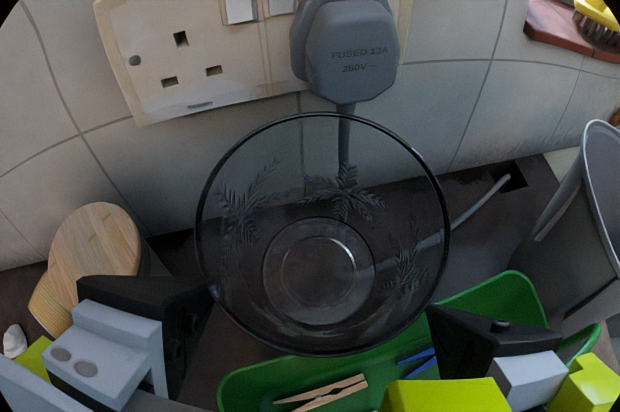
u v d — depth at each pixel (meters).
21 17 0.109
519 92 0.281
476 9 0.197
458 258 0.320
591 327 0.132
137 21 0.126
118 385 0.053
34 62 0.138
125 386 0.054
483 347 0.081
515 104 0.295
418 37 0.215
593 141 0.204
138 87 0.157
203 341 0.284
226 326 0.291
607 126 0.192
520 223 0.337
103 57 0.167
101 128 0.210
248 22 0.145
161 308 0.075
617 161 0.206
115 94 0.193
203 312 0.113
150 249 0.242
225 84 0.172
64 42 0.142
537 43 0.228
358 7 0.130
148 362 0.067
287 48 0.163
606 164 0.219
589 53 0.218
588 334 0.137
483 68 0.249
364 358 0.267
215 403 0.256
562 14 0.247
